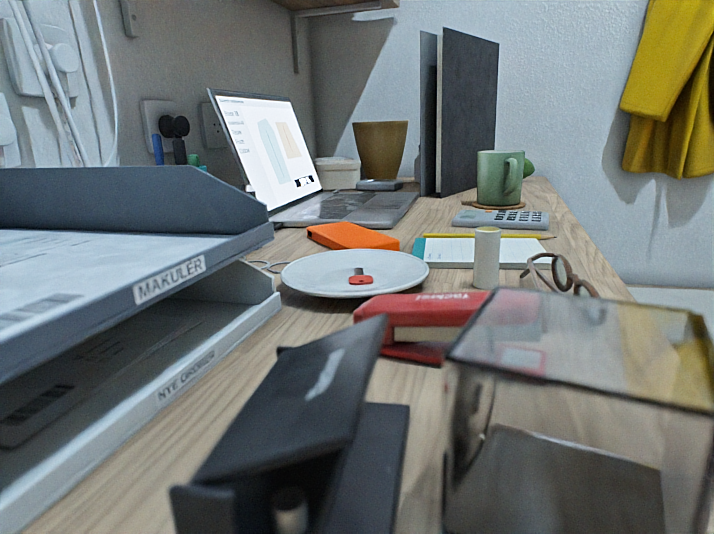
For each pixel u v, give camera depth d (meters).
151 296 0.248
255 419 0.175
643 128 1.102
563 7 1.126
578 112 1.181
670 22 0.988
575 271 0.468
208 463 0.159
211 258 0.299
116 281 0.273
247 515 0.166
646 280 1.251
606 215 1.233
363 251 0.512
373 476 0.195
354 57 1.300
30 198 0.442
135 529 0.184
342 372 0.179
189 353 0.319
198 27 0.845
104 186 0.412
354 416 0.146
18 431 0.238
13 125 0.491
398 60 1.269
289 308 0.402
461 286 0.438
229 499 0.146
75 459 0.207
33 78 0.544
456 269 0.489
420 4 1.213
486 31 1.188
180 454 0.225
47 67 0.509
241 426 0.175
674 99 1.020
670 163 1.108
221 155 0.934
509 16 1.163
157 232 0.411
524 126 1.227
